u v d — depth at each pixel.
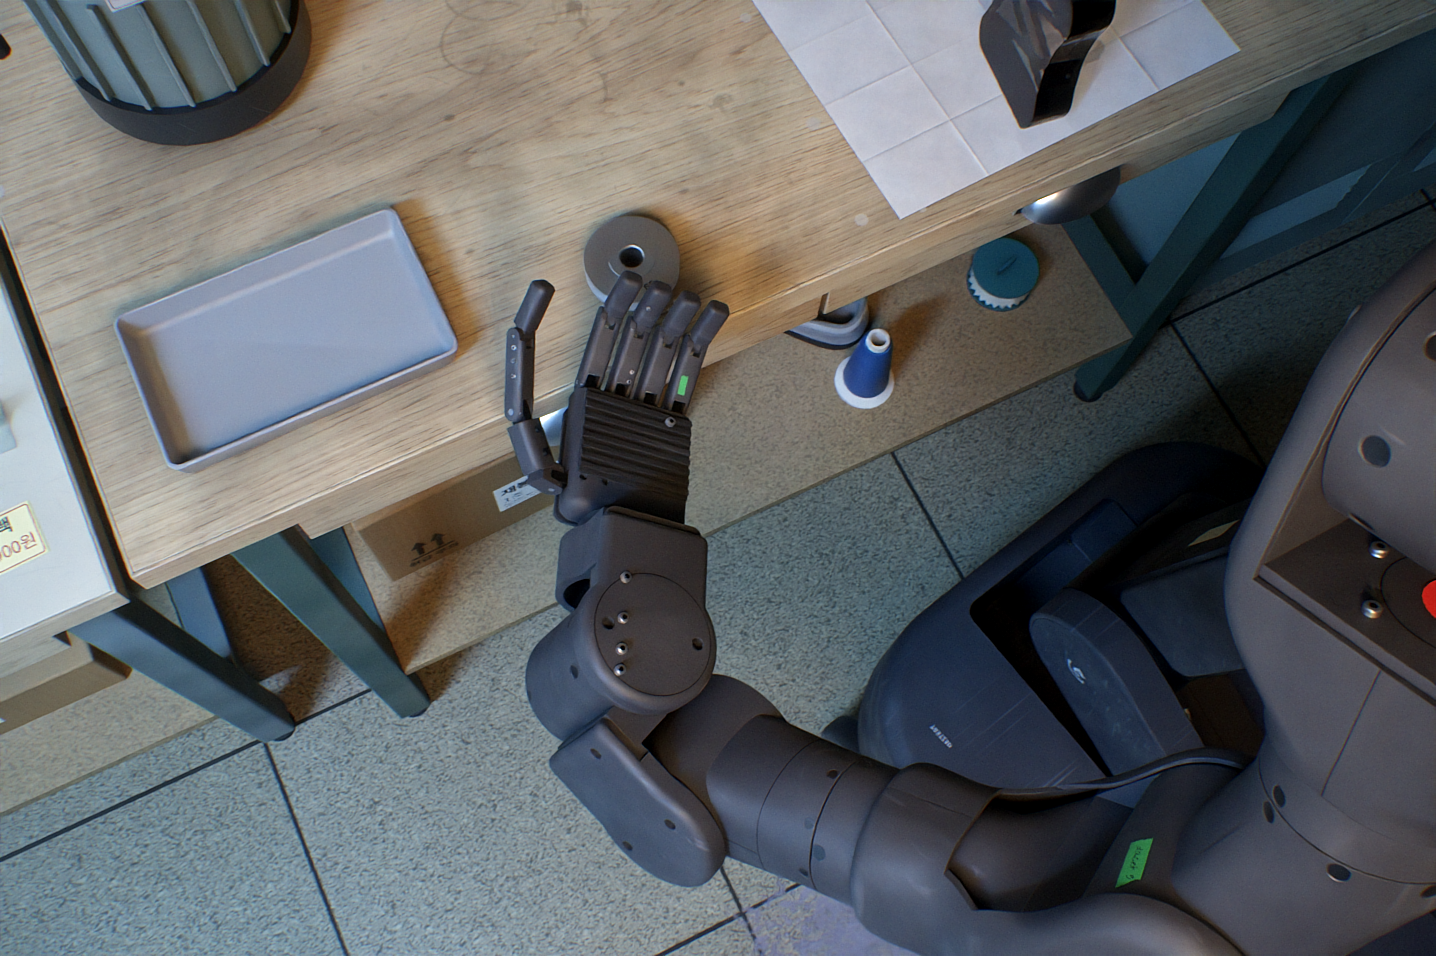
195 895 1.675
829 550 1.830
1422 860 0.504
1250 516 0.500
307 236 0.979
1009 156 1.010
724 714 0.791
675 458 0.873
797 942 1.670
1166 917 0.572
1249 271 1.975
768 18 1.044
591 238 0.959
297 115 1.010
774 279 0.975
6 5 1.036
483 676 1.767
